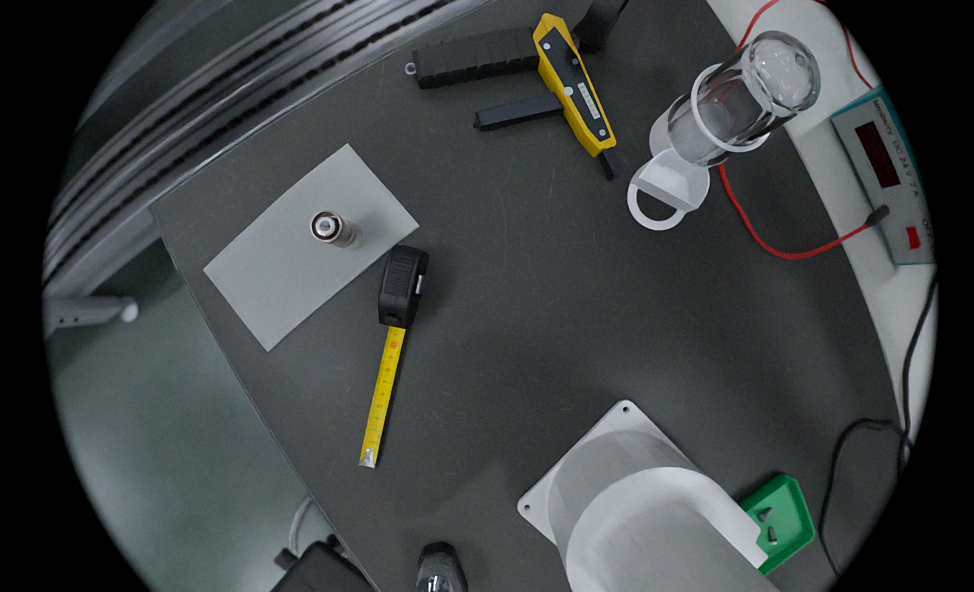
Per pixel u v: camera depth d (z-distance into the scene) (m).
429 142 0.306
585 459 0.286
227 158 0.300
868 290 0.322
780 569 0.326
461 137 0.306
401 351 0.309
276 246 0.301
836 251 0.319
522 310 0.311
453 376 0.311
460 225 0.308
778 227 0.317
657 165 0.310
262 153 0.301
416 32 0.729
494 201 0.308
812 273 0.319
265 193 0.302
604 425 0.310
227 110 0.737
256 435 1.048
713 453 0.320
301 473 0.308
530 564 0.317
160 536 1.044
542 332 0.312
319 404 0.308
